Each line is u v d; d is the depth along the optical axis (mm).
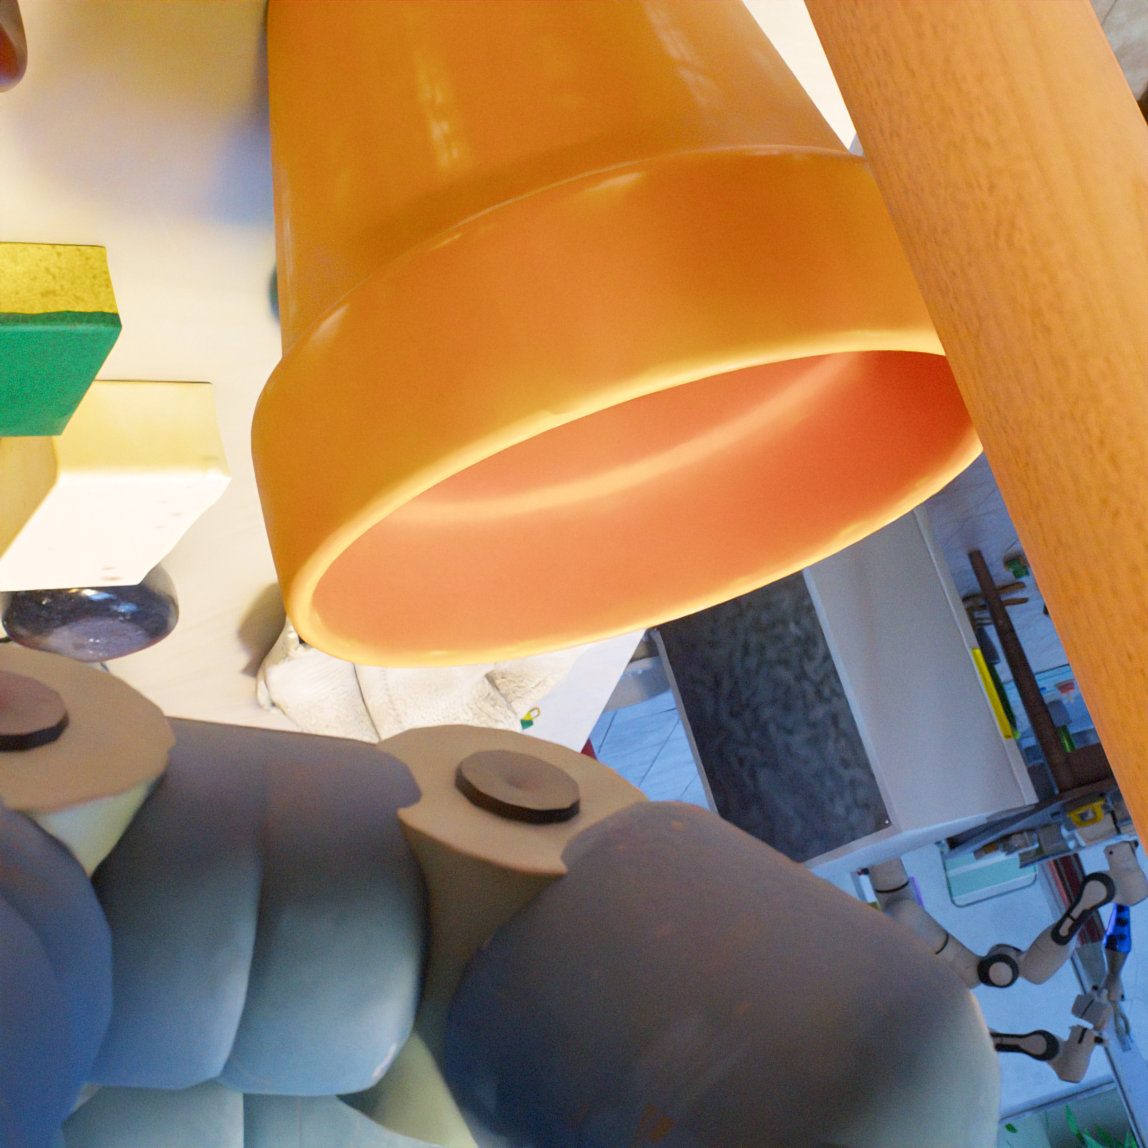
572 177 257
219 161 379
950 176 207
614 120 265
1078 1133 11517
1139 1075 9021
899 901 4996
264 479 285
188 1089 59
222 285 431
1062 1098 10166
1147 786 190
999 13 207
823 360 349
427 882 50
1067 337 196
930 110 209
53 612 544
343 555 329
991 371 204
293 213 295
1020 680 4743
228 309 443
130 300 424
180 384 473
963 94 206
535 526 370
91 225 387
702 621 3452
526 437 243
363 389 256
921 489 338
